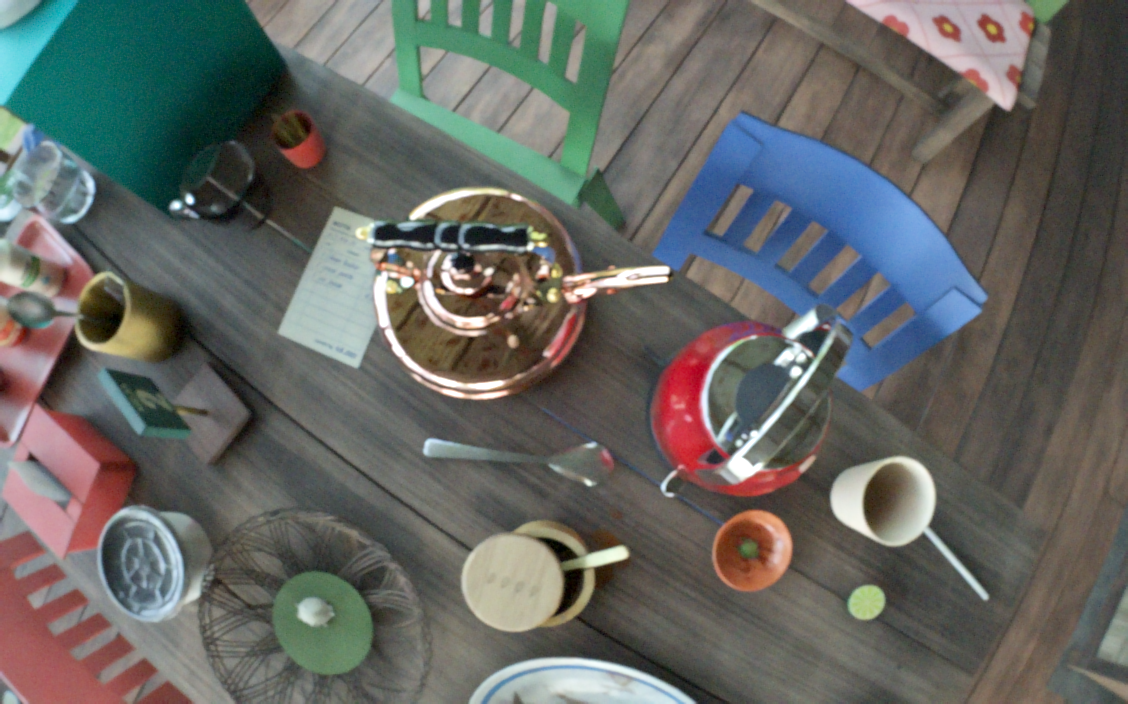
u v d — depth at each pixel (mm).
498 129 1469
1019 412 1336
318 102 676
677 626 573
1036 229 1425
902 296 672
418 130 667
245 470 601
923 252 615
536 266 505
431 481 600
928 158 1426
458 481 600
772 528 577
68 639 610
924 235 600
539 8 763
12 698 1177
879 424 606
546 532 531
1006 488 1302
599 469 596
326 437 608
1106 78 1533
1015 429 1329
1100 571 1250
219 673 510
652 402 591
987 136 1475
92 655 616
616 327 626
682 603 577
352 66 1509
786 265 1405
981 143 1471
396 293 530
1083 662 1122
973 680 1214
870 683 556
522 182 654
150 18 458
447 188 654
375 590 563
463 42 873
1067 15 1578
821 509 592
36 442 526
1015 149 1469
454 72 1500
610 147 1458
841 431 606
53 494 508
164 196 609
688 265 1405
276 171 661
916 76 1507
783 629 570
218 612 573
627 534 590
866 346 768
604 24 720
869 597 560
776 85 1493
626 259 639
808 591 577
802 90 1491
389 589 580
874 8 1048
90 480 520
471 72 1499
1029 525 582
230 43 576
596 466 596
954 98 1351
